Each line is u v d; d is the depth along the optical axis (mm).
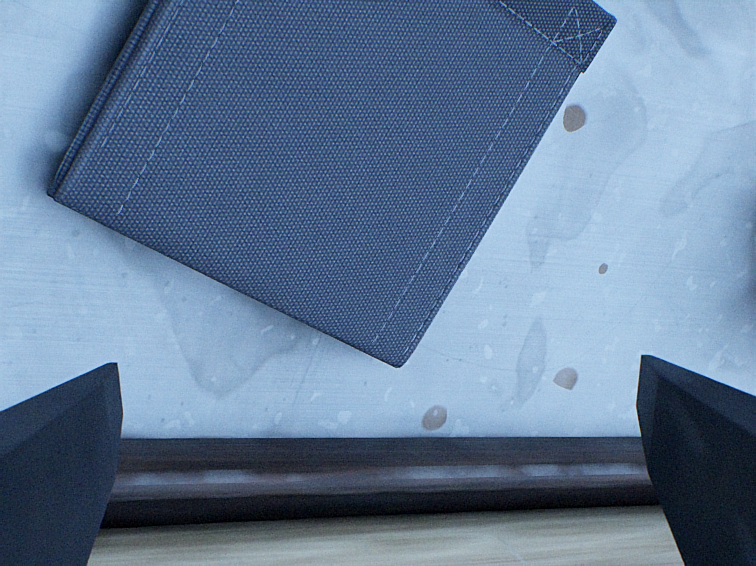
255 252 381
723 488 229
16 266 365
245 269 382
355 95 376
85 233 371
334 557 420
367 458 430
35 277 369
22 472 218
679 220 473
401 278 409
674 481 251
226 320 403
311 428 434
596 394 488
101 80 356
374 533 430
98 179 353
